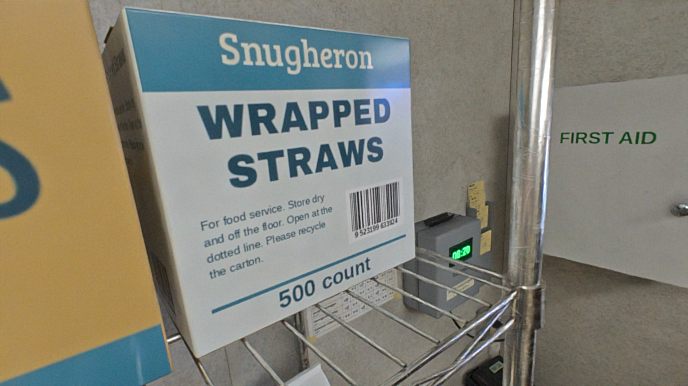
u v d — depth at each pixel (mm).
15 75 151
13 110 153
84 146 170
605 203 846
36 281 167
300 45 236
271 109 230
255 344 676
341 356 826
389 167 309
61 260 171
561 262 1102
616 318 1013
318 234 270
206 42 199
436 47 868
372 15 730
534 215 266
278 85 231
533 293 278
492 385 1118
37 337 170
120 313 190
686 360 905
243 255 233
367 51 274
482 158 1075
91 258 179
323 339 783
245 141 222
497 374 1200
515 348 299
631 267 832
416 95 849
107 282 184
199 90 200
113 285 186
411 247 346
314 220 266
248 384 680
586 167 862
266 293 248
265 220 239
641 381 996
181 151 199
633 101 764
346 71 264
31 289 166
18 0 148
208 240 216
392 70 294
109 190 179
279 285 254
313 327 757
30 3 151
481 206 1091
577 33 943
